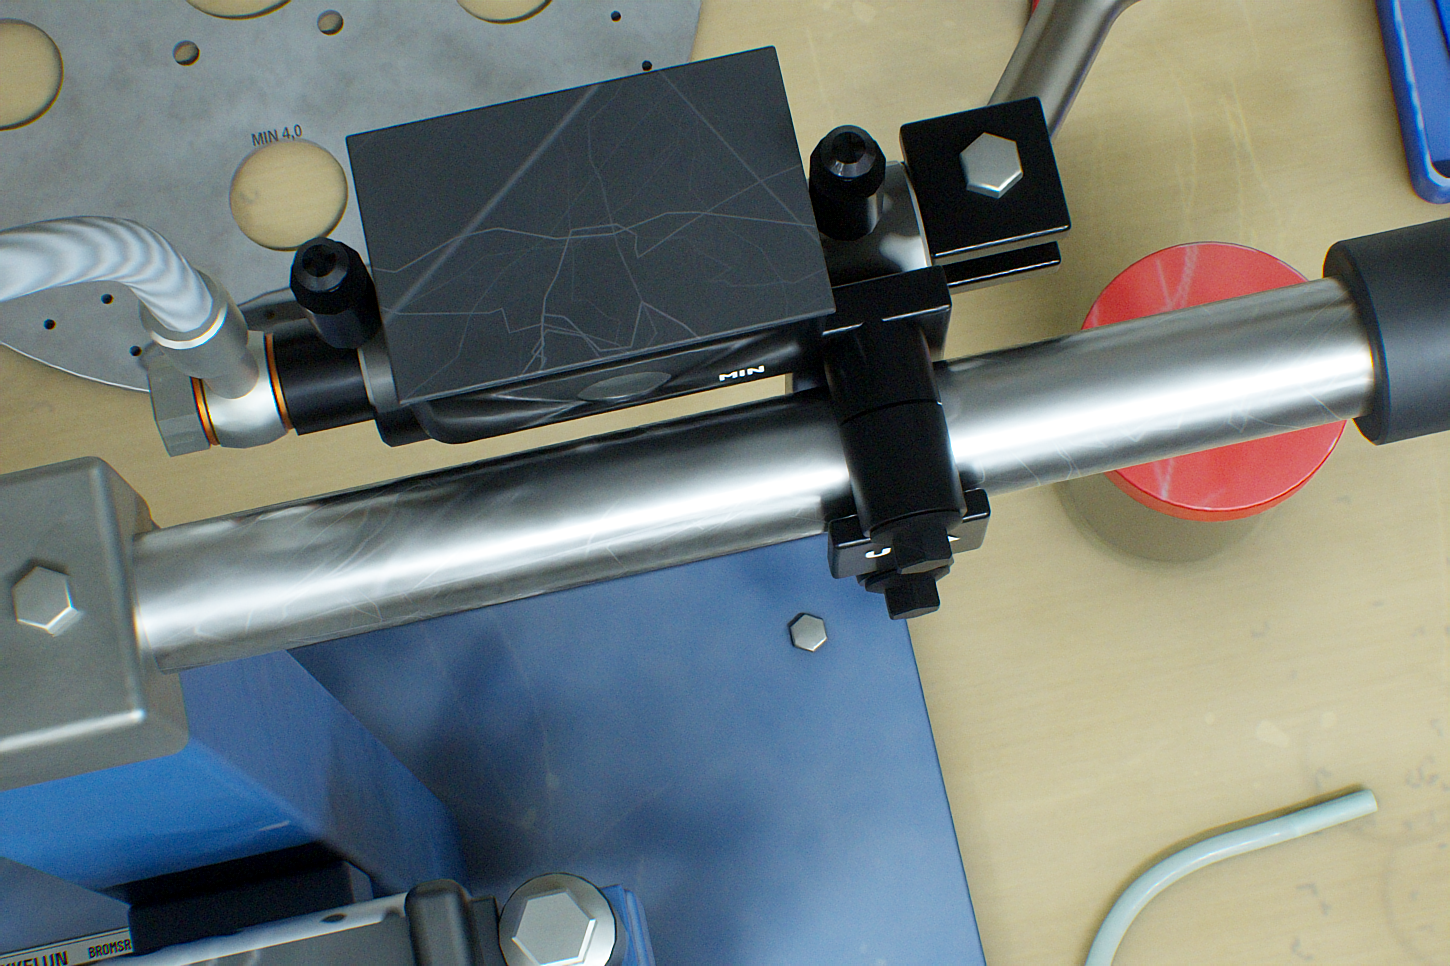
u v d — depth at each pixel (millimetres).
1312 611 932
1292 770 922
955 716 928
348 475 948
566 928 571
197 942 582
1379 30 972
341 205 967
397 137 428
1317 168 962
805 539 931
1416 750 922
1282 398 456
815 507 455
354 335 435
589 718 920
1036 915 914
